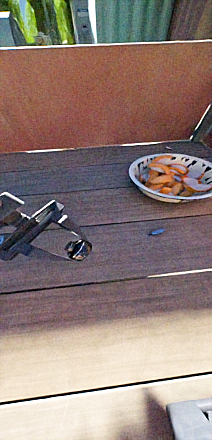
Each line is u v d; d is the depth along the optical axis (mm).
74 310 319
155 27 2388
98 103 595
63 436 218
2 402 246
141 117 666
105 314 313
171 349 276
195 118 697
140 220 471
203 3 1795
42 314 316
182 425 196
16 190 577
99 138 742
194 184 477
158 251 401
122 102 601
